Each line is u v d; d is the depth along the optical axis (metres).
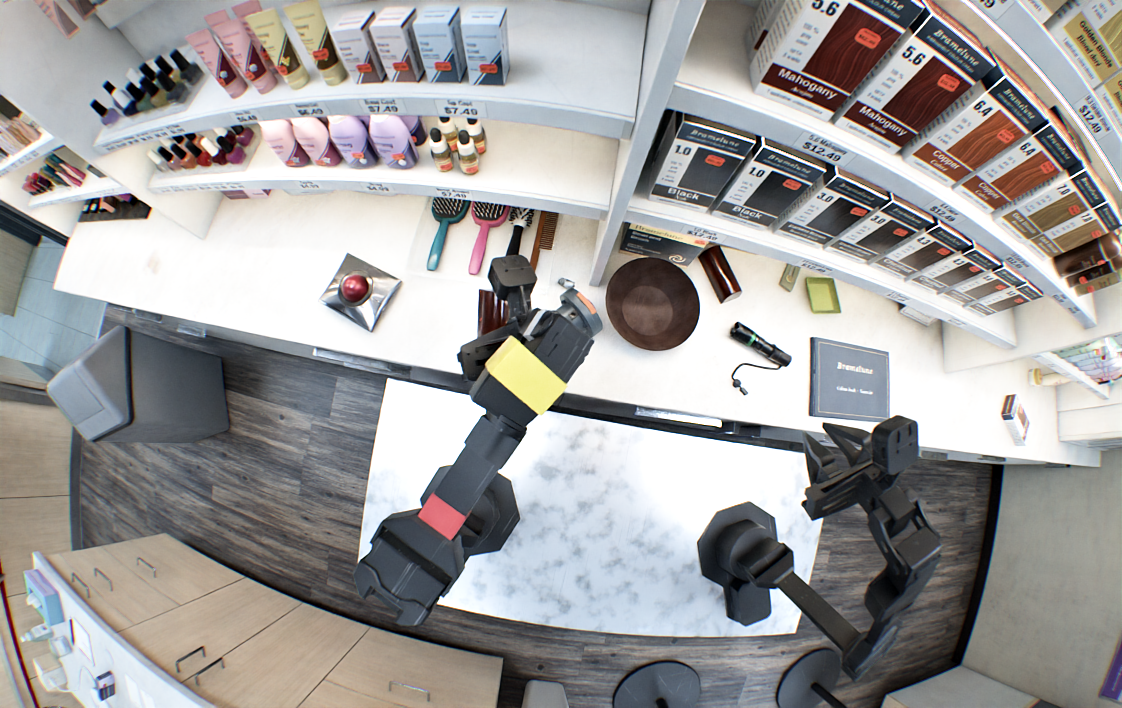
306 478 1.458
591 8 0.386
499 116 0.370
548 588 0.797
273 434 1.473
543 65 0.361
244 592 1.136
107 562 0.750
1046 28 0.086
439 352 0.723
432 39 0.288
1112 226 0.184
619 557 0.819
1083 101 0.098
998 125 0.201
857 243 0.493
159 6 0.246
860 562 1.568
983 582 1.505
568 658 1.421
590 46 0.371
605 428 0.862
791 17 0.218
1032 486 1.351
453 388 1.571
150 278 0.690
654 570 0.819
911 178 0.310
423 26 0.271
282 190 0.754
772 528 0.842
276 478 1.443
